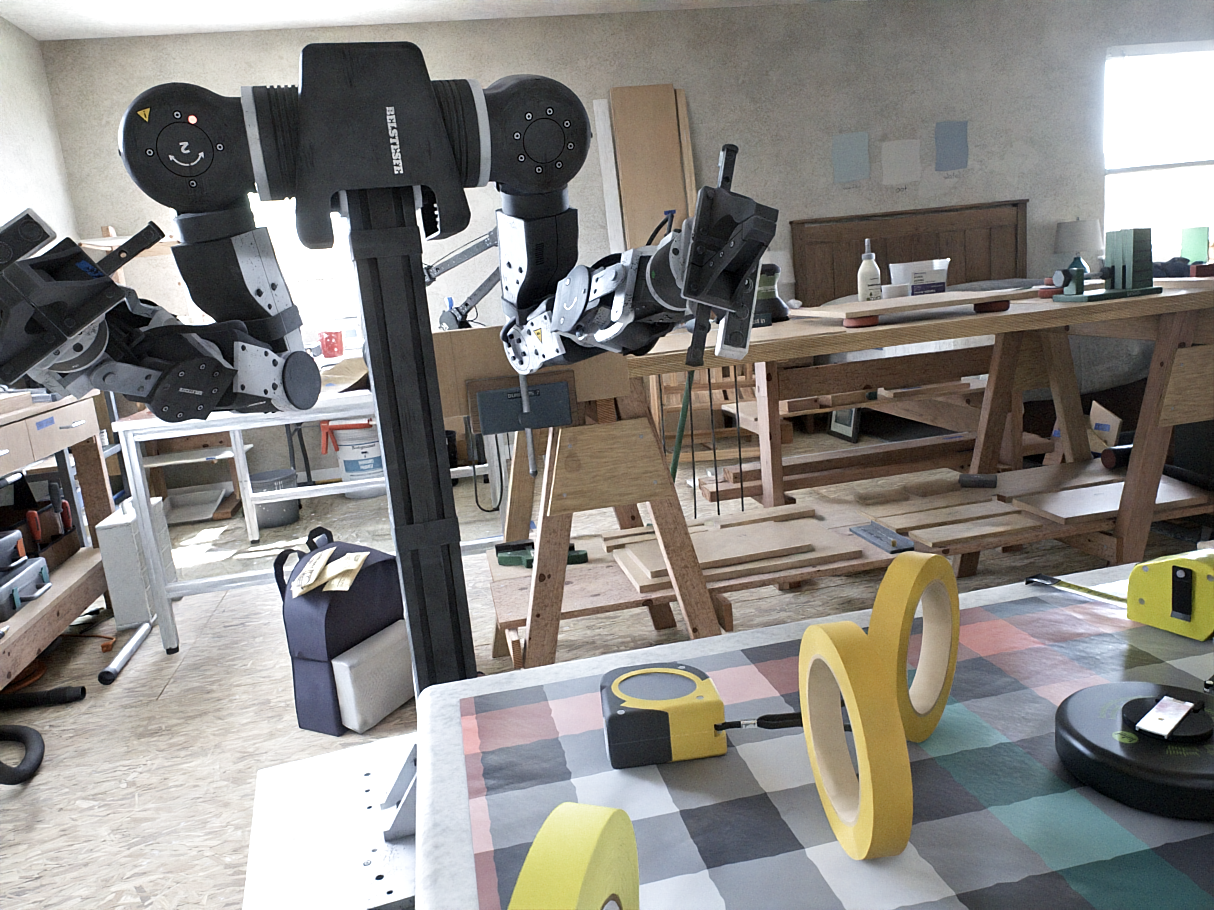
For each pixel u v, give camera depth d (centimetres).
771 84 513.2
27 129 412.3
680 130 503.2
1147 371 344.8
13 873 170.5
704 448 496.5
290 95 75.8
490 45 480.3
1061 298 202.5
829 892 40.4
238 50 457.5
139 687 250.6
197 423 261.6
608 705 52.3
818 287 534.7
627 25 492.1
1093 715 48.0
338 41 465.7
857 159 530.9
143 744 216.9
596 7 476.8
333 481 499.3
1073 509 218.8
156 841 176.3
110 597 290.8
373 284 81.5
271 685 243.3
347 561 209.5
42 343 52.9
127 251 56.1
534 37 483.9
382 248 80.2
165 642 271.7
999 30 533.6
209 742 214.6
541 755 54.4
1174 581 60.9
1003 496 236.0
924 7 522.3
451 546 86.8
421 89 76.4
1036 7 535.5
